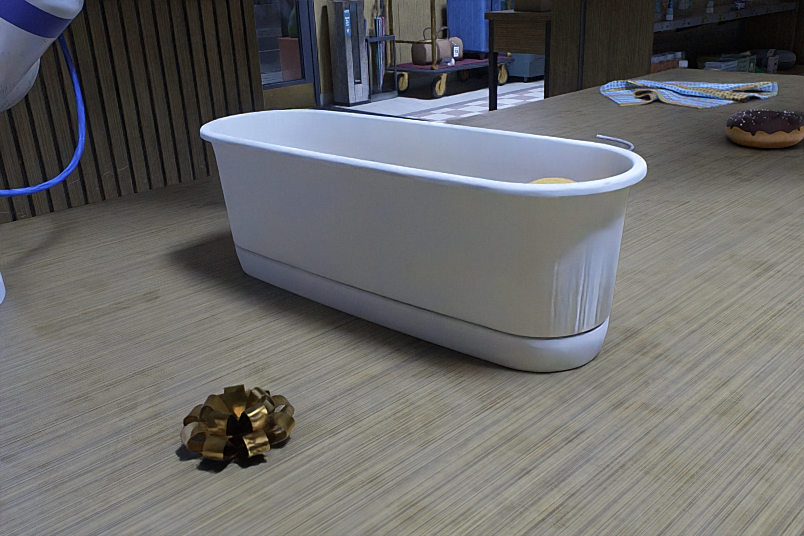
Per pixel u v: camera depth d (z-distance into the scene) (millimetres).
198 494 389
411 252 509
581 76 3214
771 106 1322
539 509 367
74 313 612
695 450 405
